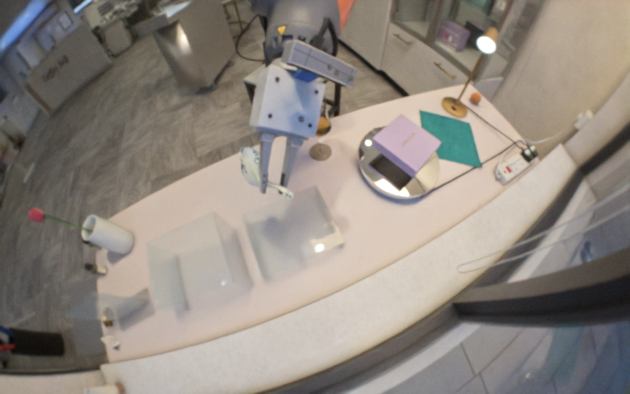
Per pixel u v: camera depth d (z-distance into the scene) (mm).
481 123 691
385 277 465
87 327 852
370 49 1527
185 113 1592
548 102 714
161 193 614
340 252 517
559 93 623
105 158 1474
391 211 555
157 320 448
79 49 1895
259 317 458
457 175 594
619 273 70
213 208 582
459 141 649
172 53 1232
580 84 476
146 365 374
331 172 613
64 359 709
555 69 580
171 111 1630
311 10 209
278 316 459
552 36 494
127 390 333
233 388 367
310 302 470
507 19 515
